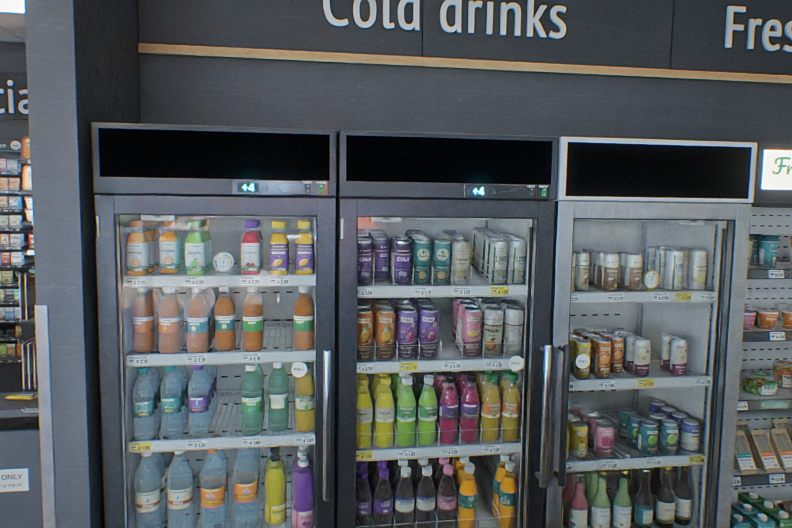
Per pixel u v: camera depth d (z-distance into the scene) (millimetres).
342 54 2559
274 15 2509
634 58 2760
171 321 1999
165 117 2499
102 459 1975
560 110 2749
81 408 1821
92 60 1882
